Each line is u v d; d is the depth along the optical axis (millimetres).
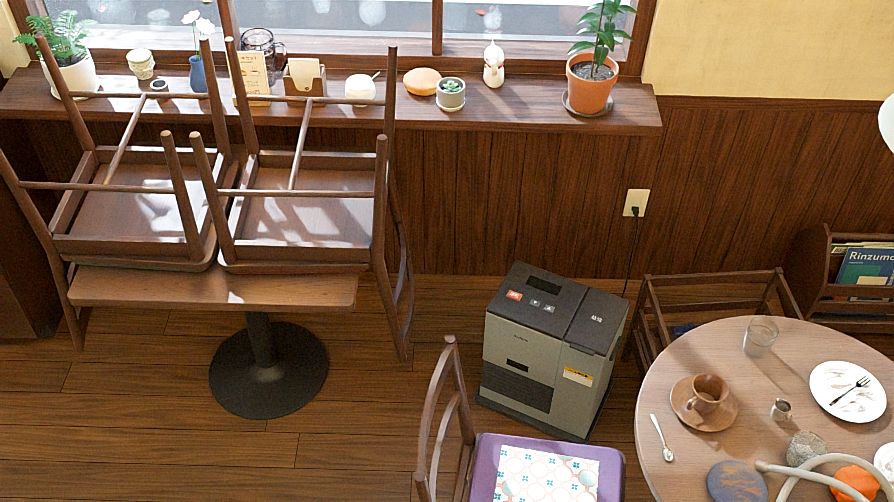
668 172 2685
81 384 2716
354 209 2213
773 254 2945
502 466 2047
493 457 2064
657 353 2635
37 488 2467
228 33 2407
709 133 2569
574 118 2325
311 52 2439
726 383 1822
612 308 2394
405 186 2756
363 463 2537
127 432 2598
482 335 2875
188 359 2790
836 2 2246
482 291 3011
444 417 1926
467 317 2928
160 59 2463
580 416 2524
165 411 2652
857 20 2283
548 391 2516
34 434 2589
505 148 2631
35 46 2441
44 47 2062
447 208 2823
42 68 2452
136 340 2840
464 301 2978
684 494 1721
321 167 2311
